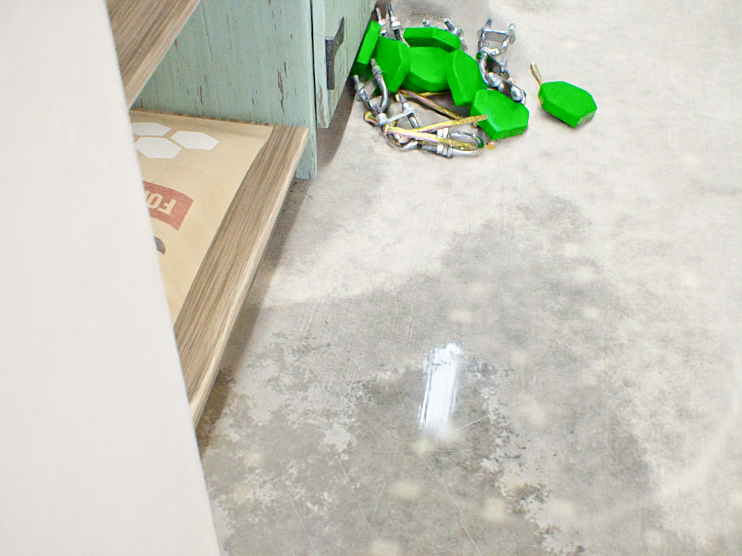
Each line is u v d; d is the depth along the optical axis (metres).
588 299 1.268
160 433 0.438
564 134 1.537
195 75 1.350
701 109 1.591
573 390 1.156
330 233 1.359
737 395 1.153
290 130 1.368
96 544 0.379
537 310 1.253
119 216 0.358
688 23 1.797
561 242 1.349
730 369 1.182
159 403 0.431
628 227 1.374
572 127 1.551
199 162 1.176
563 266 1.314
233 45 1.303
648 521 1.027
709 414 1.132
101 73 0.326
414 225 1.373
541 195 1.424
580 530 1.018
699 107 1.595
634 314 1.249
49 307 0.311
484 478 1.064
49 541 0.335
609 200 1.417
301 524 1.021
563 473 1.070
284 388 1.155
